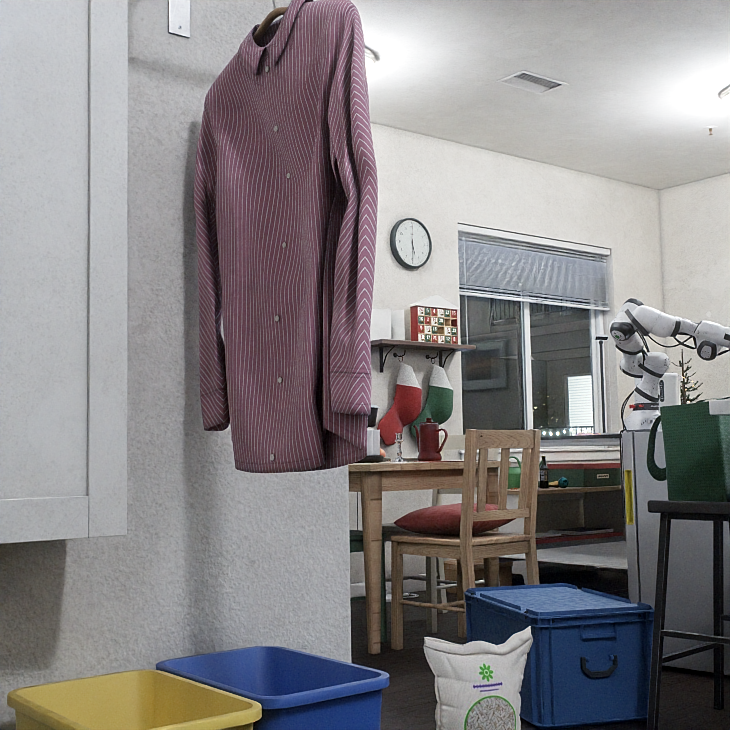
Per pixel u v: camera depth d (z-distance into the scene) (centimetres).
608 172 718.4
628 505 387.2
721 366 724.7
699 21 466.9
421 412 602.7
